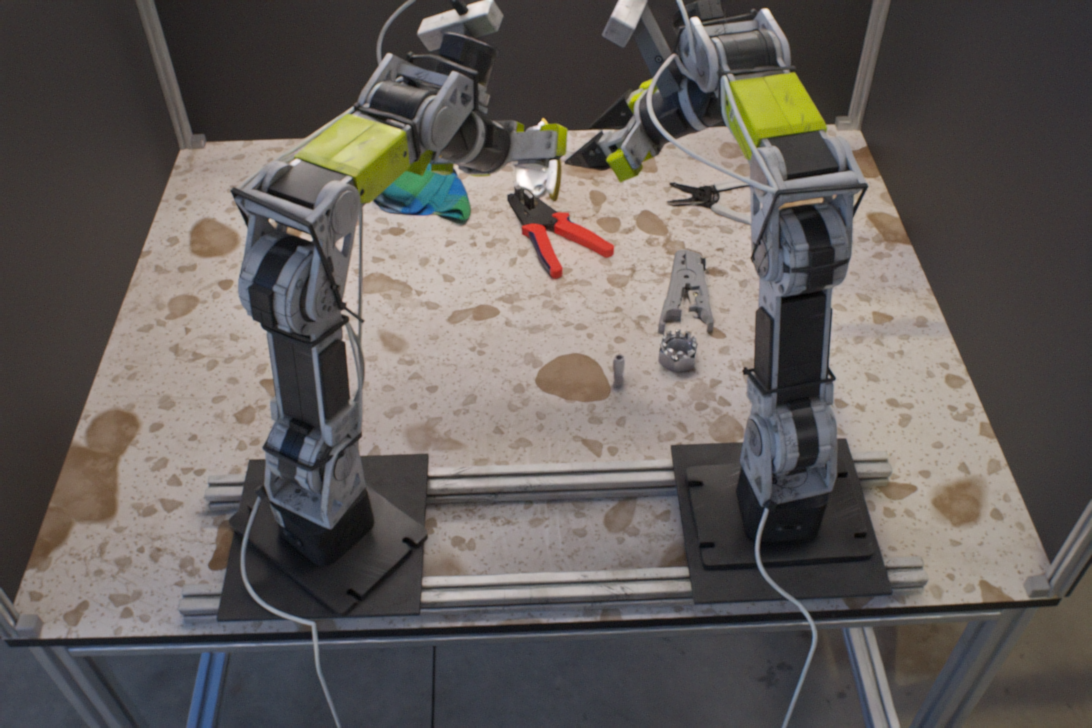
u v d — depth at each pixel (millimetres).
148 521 1148
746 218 1512
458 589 1058
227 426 1247
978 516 1148
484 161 1070
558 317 1379
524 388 1289
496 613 1067
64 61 1237
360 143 893
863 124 1673
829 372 1003
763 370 983
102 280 1336
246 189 845
